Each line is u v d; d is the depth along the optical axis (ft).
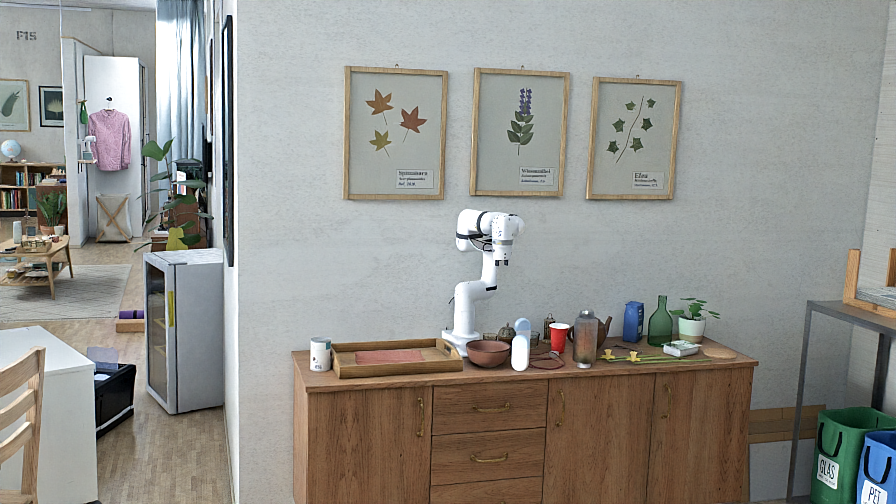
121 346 20.052
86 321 22.187
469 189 11.205
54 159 41.733
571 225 11.731
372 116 10.674
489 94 11.053
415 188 10.982
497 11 10.944
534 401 10.410
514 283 11.634
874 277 12.946
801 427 13.305
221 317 15.955
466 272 11.412
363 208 10.876
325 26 10.374
